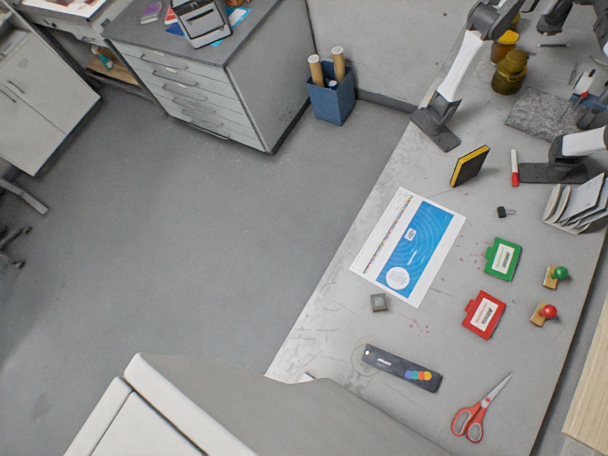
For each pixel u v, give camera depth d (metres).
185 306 2.030
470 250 0.946
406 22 1.653
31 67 2.378
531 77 1.127
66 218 2.544
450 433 0.783
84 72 2.938
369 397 0.856
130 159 2.634
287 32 1.838
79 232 2.456
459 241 0.963
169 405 0.224
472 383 0.815
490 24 0.775
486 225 0.963
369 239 1.025
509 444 0.746
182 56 1.648
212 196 2.307
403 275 0.960
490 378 0.810
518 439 0.746
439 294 0.918
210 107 2.059
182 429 0.216
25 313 2.277
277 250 2.045
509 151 1.037
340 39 1.989
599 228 0.887
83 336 2.101
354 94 2.252
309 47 2.085
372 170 2.119
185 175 2.436
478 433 0.770
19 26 2.337
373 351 0.873
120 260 2.270
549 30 0.987
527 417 0.759
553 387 0.770
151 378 0.234
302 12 1.870
